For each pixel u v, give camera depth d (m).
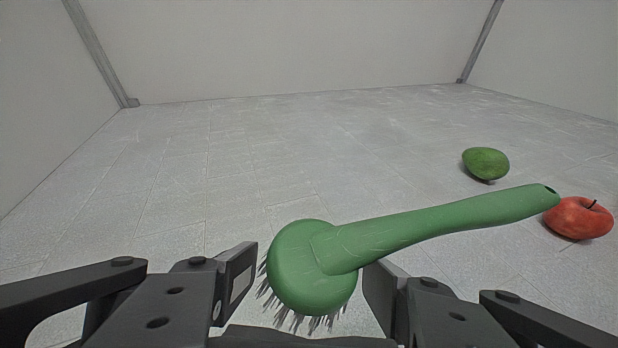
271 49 0.822
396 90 1.075
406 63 1.086
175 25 0.677
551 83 0.938
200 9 0.675
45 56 0.460
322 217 0.345
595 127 0.740
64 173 0.420
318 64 0.925
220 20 0.711
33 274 0.251
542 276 0.270
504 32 1.058
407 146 0.563
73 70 0.540
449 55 1.154
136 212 0.340
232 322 0.219
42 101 0.431
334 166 0.471
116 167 0.442
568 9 0.843
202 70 0.781
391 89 1.089
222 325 0.065
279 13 0.760
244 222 0.331
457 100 0.960
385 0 0.862
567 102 0.903
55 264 0.263
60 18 0.528
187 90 0.803
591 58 0.815
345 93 0.991
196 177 0.422
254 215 0.344
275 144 0.548
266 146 0.538
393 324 0.065
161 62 0.722
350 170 0.460
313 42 0.862
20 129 0.374
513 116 0.803
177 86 0.783
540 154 0.552
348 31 0.885
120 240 0.296
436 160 0.507
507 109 0.875
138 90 0.746
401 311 0.062
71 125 0.497
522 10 0.976
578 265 0.285
